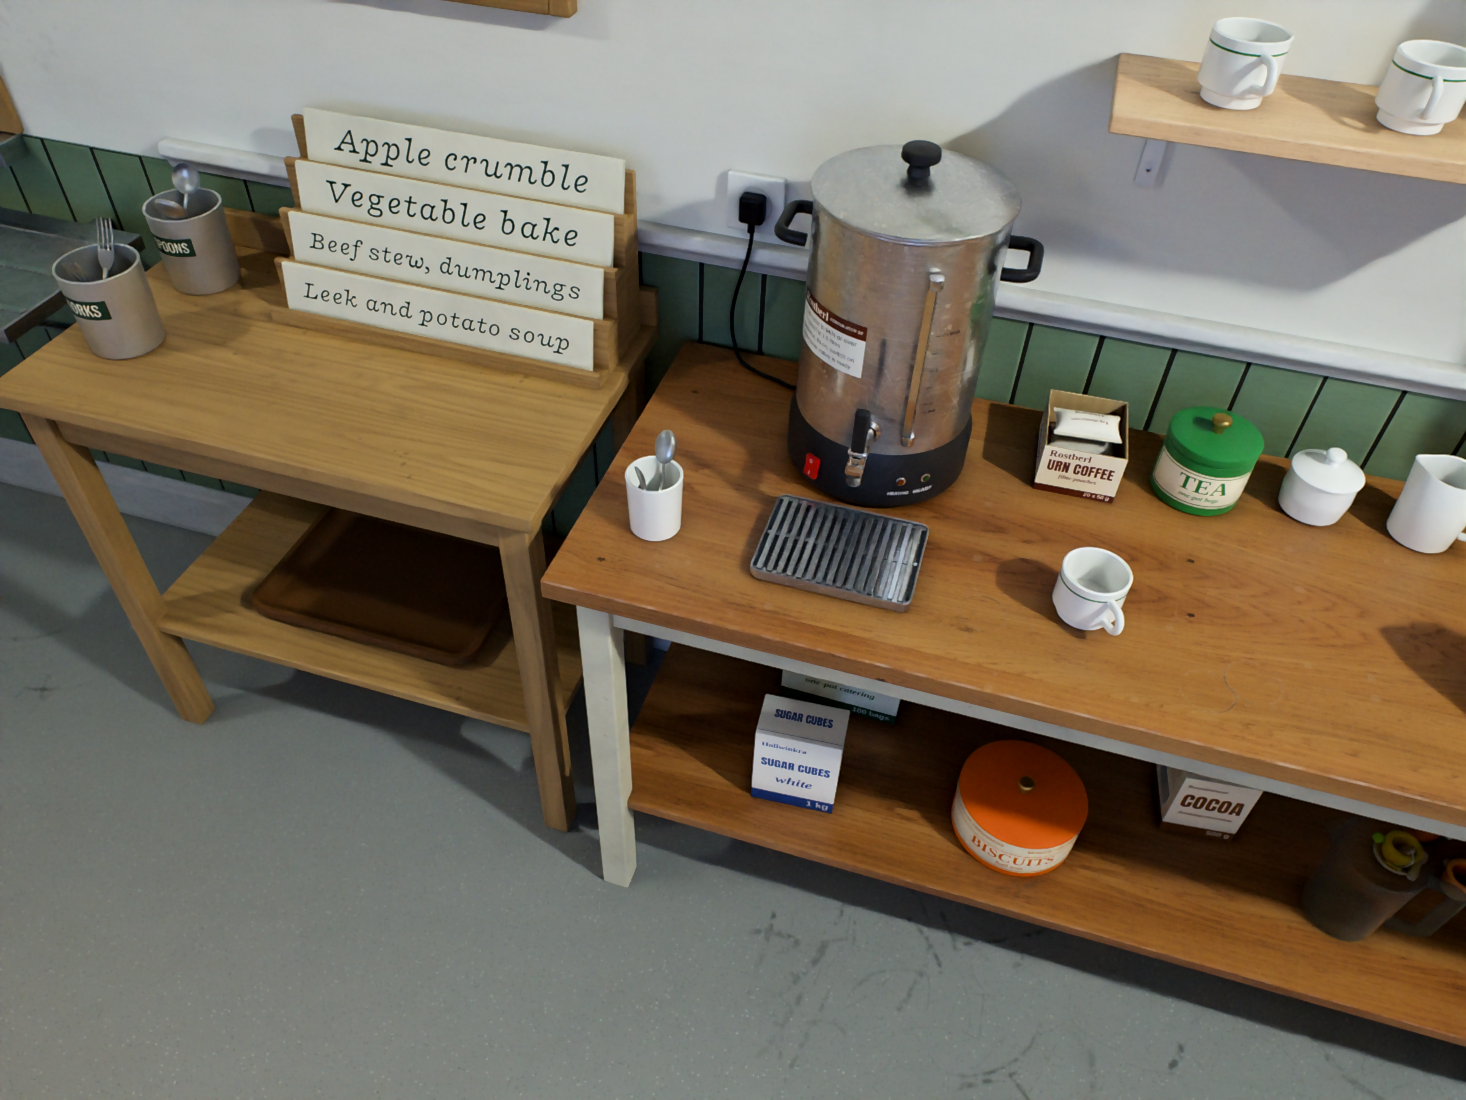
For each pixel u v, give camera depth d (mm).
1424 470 1362
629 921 1818
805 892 1865
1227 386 1505
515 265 1550
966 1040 1693
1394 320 1385
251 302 1712
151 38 1648
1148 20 1241
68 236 1802
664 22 1404
